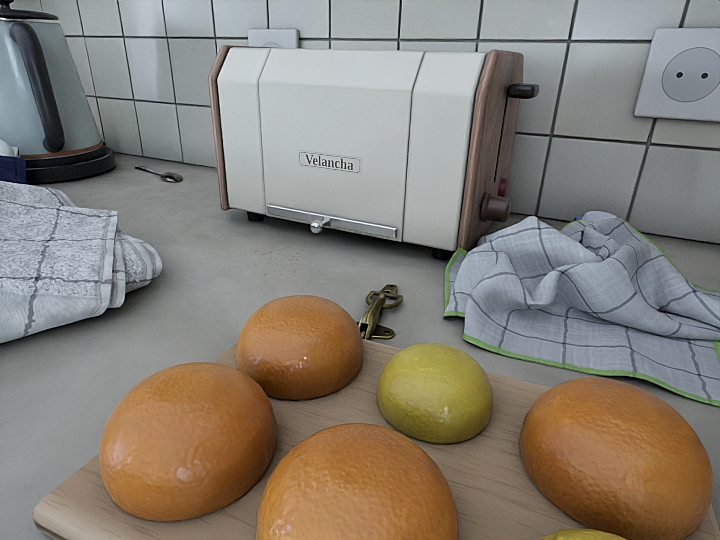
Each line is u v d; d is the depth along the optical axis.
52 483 0.211
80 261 0.334
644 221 0.539
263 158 0.491
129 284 0.363
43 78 0.597
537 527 0.179
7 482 0.211
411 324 0.345
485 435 0.222
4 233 0.345
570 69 0.519
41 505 0.183
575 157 0.547
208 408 0.185
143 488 0.171
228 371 0.209
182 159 0.831
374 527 0.142
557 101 0.538
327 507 0.146
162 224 0.533
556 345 0.321
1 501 0.202
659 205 0.527
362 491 0.149
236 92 0.476
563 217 0.577
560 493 0.182
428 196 0.424
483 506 0.187
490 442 0.218
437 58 0.396
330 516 0.144
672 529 0.169
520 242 0.382
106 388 0.271
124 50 0.799
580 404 0.193
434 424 0.211
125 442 0.176
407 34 0.582
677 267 0.456
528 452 0.199
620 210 0.546
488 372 0.268
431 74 0.394
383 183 0.439
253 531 0.174
